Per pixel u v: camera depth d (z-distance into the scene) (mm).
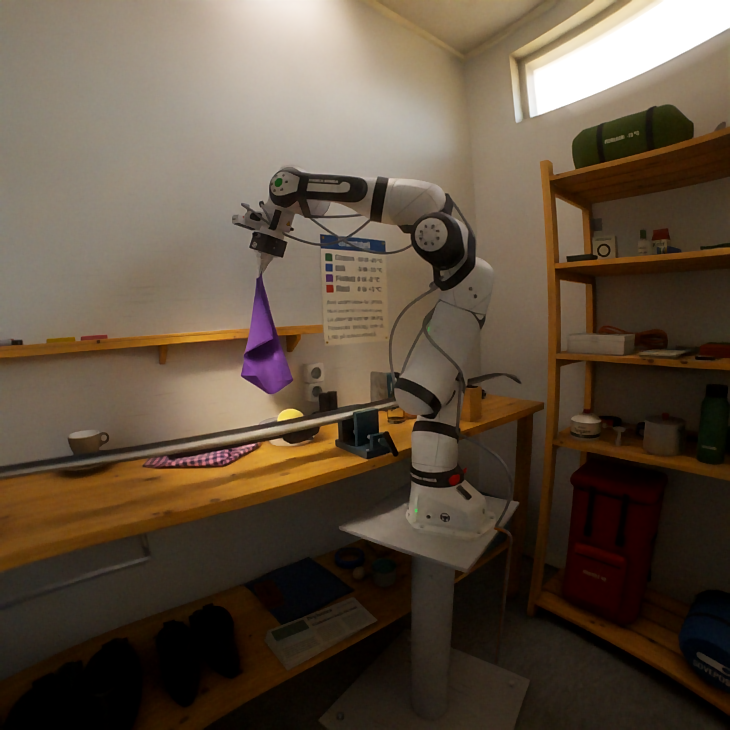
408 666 1189
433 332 846
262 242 1007
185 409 1129
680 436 999
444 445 880
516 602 1490
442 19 1513
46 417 886
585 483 1258
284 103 1231
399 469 1689
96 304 950
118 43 907
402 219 858
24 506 638
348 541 1546
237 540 1251
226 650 834
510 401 1478
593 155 1132
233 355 1213
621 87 1256
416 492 903
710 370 1158
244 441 802
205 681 831
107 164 926
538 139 1562
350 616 1076
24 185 817
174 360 1100
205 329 1152
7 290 815
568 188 1251
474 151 1844
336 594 1199
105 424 984
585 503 1267
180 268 1088
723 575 1160
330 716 1004
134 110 949
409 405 815
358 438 962
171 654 875
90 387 954
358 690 1096
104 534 576
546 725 952
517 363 1814
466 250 801
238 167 1162
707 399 941
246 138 1166
